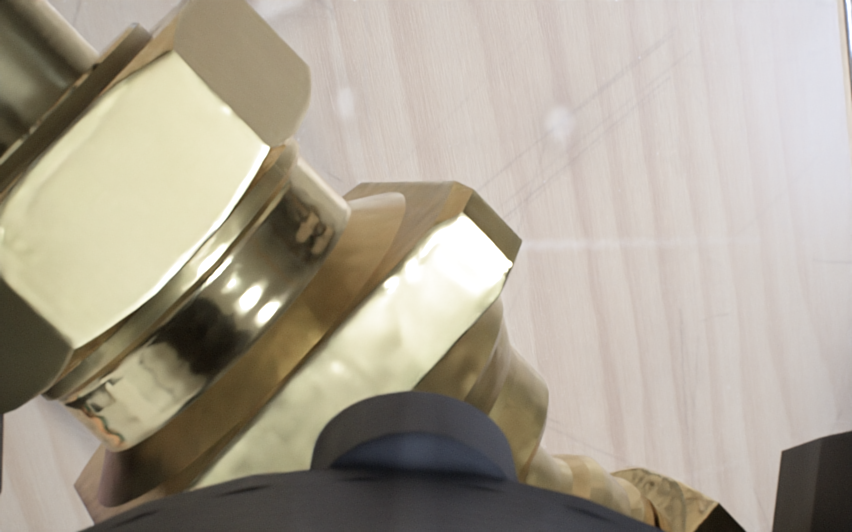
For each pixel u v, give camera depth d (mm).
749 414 453
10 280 139
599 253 424
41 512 418
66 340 140
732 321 440
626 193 419
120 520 70
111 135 140
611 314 431
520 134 407
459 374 153
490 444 75
